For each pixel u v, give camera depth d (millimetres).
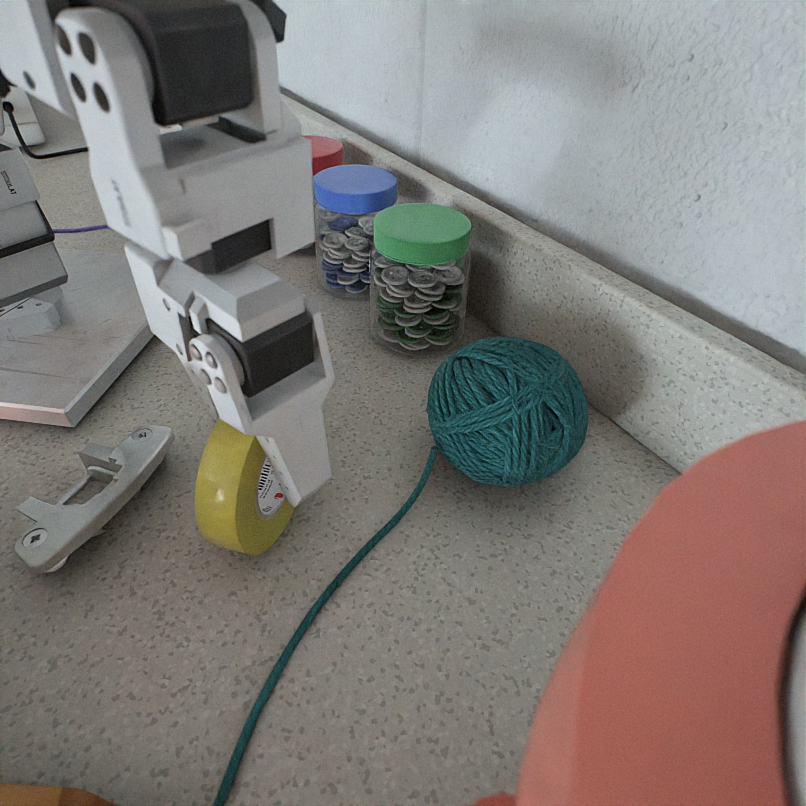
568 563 249
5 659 210
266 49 145
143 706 199
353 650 216
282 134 162
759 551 85
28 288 325
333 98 552
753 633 75
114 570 240
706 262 276
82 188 584
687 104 257
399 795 180
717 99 245
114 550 248
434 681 208
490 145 381
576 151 320
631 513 272
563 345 335
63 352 333
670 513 90
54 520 232
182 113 133
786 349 257
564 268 312
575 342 325
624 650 72
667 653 72
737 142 244
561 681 86
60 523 230
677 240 285
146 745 189
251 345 169
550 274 323
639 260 310
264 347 172
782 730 68
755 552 85
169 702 200
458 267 355
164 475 283
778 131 229
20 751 187
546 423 238
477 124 385
